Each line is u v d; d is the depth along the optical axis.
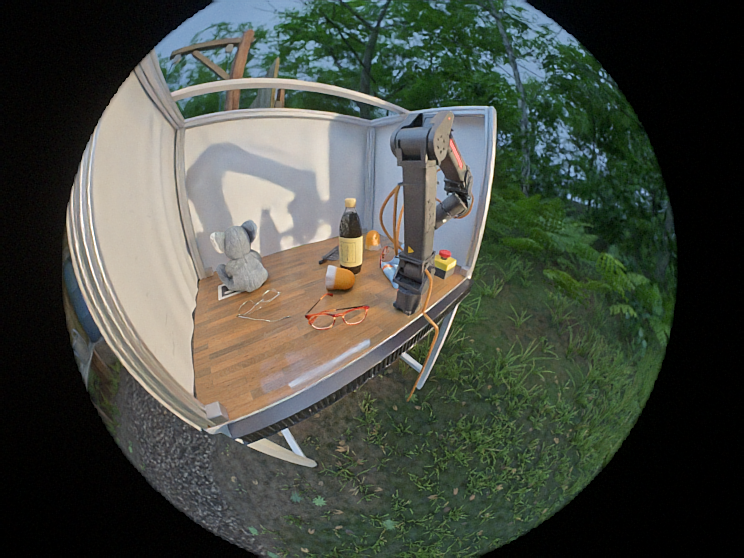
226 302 0.429
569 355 0.942
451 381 1.067
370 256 0.721
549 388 0.799
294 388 0.255
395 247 0.392
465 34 3.716
